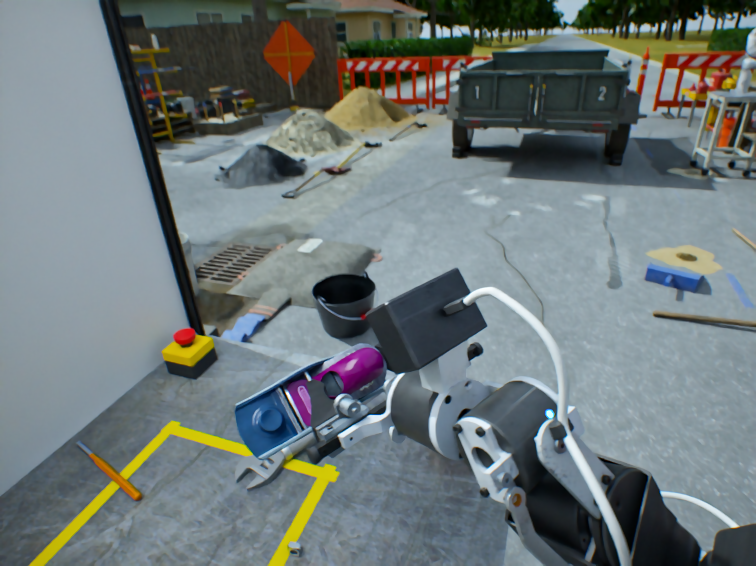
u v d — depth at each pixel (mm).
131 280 826
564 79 4384
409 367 284
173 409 803
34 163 644
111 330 799
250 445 394
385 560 558
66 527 609
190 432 754
